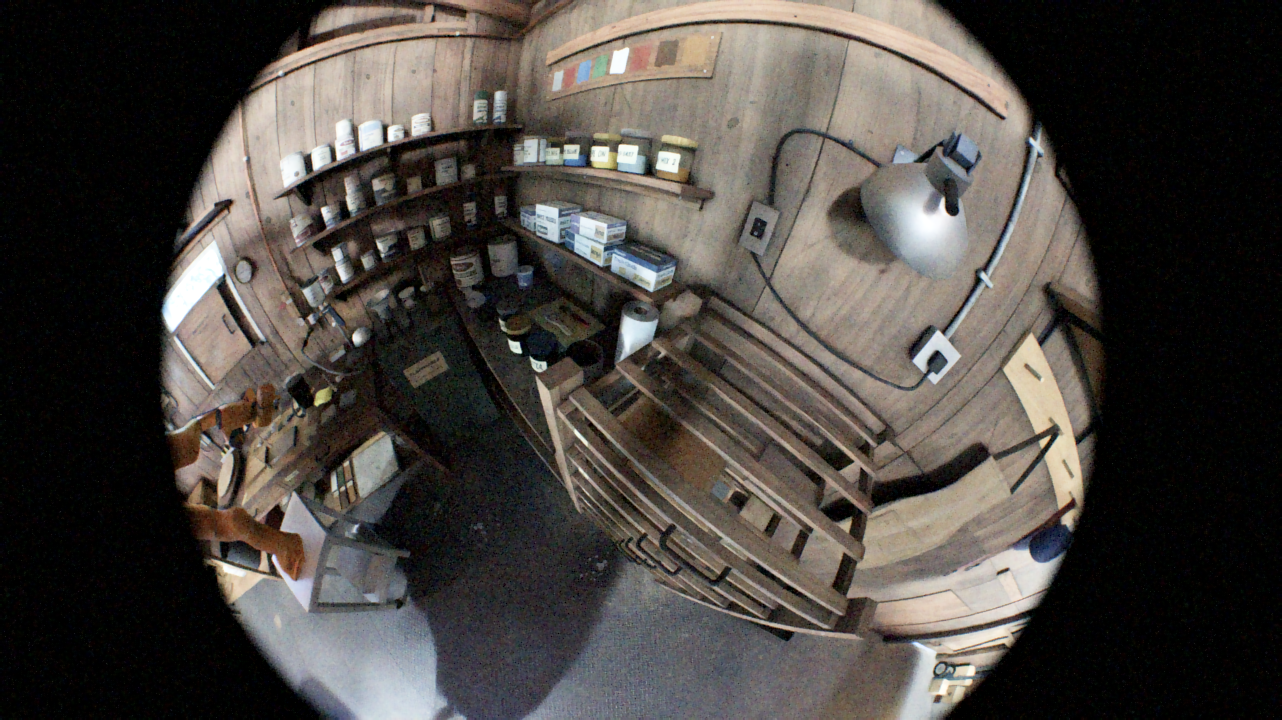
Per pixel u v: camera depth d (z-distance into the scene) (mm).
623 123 485
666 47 256
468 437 1383
